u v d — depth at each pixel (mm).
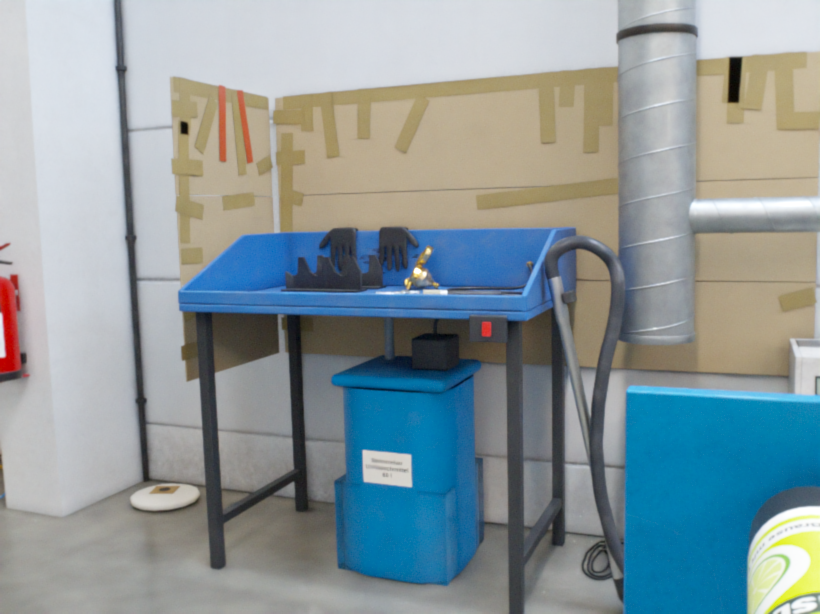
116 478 3356
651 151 2243
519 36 2695
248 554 2711
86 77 3159
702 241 2530
